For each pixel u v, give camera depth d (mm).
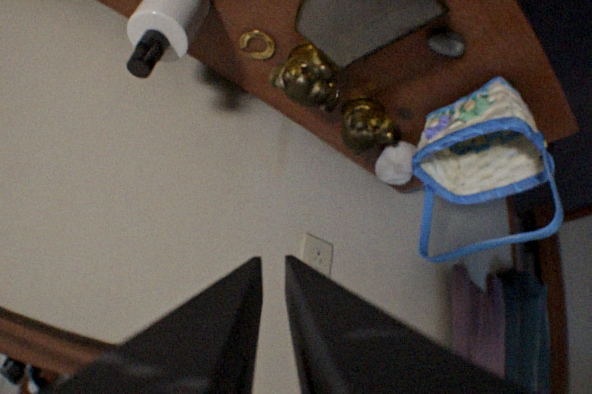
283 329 520
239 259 505
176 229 454
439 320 813
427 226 507
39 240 336
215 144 530
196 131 514
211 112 540
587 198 2045
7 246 310
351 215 694
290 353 515
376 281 691
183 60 529
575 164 1767
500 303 872
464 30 393
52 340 302
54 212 355
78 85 407
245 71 521
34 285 320
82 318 345
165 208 451
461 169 563
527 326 972
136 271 403
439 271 868
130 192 424
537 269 2893
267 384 474
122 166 425
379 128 521
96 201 392
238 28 449
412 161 489
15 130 341
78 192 380
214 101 550
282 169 607
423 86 492
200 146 512
